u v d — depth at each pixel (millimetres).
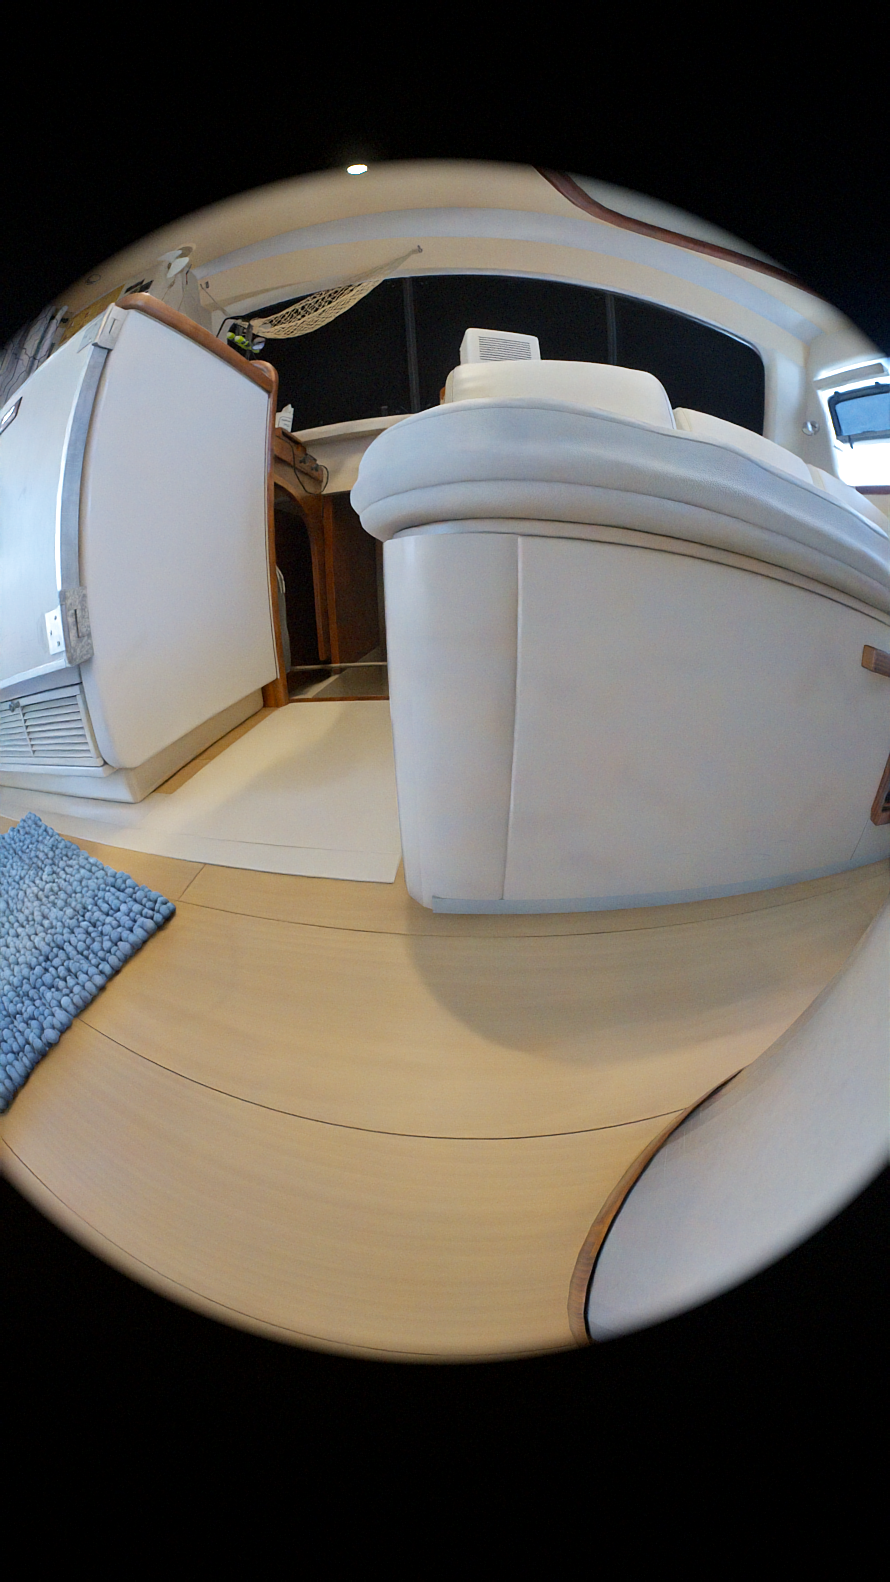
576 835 328
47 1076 128
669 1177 85
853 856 325
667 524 193
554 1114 185
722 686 263
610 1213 94
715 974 267
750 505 164
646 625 252
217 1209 96
